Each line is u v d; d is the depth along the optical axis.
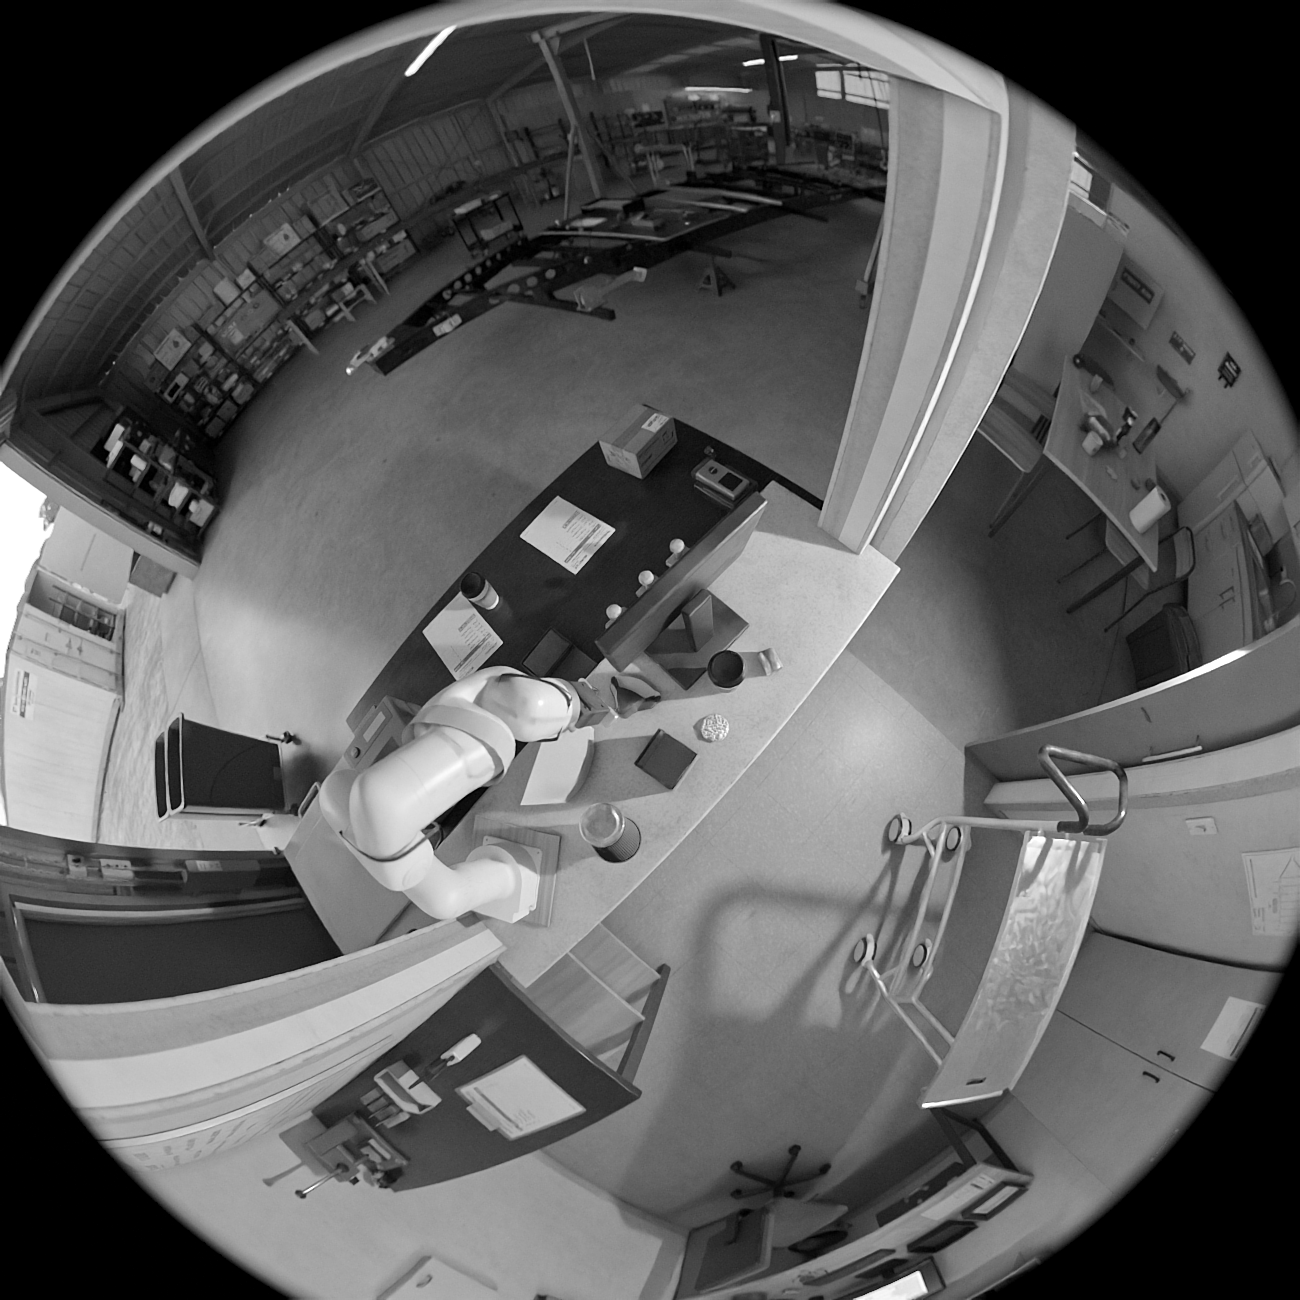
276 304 3.497
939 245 0.207
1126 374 1.169
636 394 2.343
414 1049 0.826
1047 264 0.155
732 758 0.795
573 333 2.658
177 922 1.026
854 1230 0.695
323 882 0.987
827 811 1.637
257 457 3.415
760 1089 1.346
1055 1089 0.563
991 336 0.327
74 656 2.320
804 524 0.878
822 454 2.024
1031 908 0.651
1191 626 0.908
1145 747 0.603
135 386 2.230
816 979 1.462
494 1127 0.717
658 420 0.993
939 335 0.318
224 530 3.168
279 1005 0.289
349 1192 0.491
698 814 0.781
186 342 2.388
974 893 1.402
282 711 2.296
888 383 0.444
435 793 0.389
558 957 0.756
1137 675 1.355
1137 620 1.426
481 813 0.854
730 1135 1.281
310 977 0.366
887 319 0.353
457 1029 0.830
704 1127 1.320
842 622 0.815
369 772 0.361
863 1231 0.648
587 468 1.113
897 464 0.561
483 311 2.114
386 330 3.505
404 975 0.510
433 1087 0.786
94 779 2.897
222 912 1.327
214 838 2.227
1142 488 0.912
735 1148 1.247
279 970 1.417
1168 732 0.498
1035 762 1.163
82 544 2.484
